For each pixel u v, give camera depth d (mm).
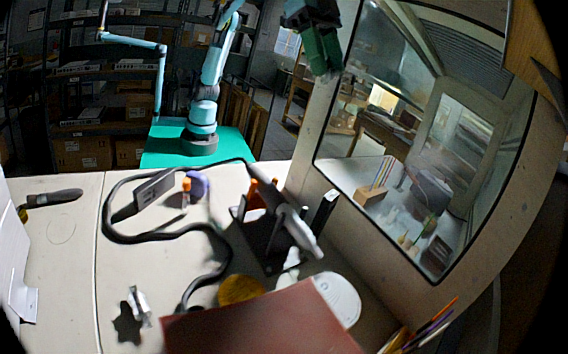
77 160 1258
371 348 245
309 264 390
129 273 254
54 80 839
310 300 193
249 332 149
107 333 159
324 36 333
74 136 1135
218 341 134
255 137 2216
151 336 191
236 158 512
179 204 424
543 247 113
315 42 290
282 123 4191
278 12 5607
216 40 5325
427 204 694
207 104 711
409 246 431
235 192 518
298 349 144
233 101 1928
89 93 2665
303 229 325
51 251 192
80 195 311
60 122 1058
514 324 94
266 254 374
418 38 545
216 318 152
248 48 5805
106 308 188
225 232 403
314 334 159
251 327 154
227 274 325
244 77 2521
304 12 273
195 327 138
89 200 324
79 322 144
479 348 133
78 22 777
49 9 543
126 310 203
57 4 2028
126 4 3294
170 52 1732
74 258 215
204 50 2090
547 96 65
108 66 1273
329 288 303
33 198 218
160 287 260
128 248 289
